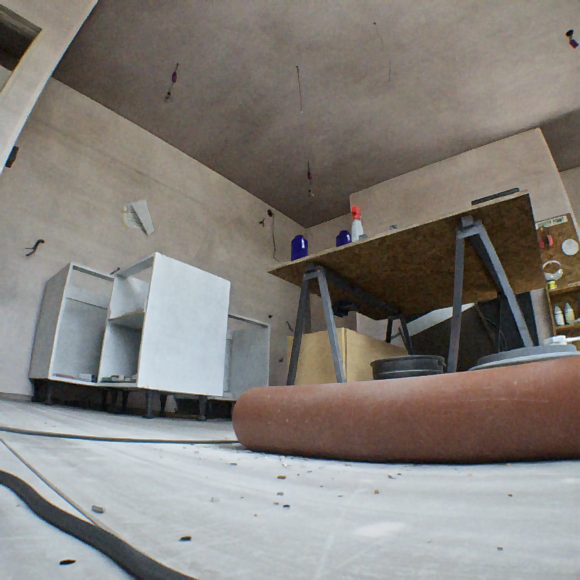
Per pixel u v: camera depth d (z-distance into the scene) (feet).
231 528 0.544
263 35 7.874
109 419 3.839
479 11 6.692
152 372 5.639
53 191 8.240
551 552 0.349
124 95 9.516
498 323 6.260
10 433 1.334
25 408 3.472
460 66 8.291
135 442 1.765
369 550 0.442
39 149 8.052
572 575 0.284
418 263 5.487
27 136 7.813
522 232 4.391
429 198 12.025
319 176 13.400
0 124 4.541
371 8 7.029
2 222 7.082
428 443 1.194
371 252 5.166
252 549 0.452
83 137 9.151
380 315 8.346
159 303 6.050
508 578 0.307
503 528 0.460
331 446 1.456
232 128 11.058
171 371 5.936
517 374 1.099
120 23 7.257
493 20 6.840
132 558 0.332
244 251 13.528
